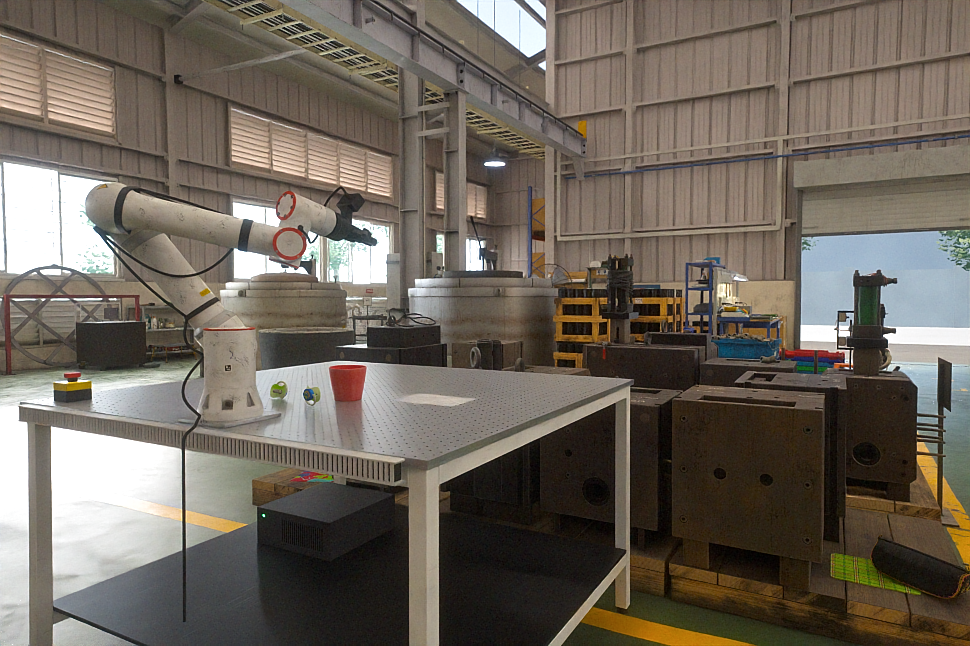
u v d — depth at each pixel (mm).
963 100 10582
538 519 2833
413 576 1188
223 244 1520
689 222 12697
